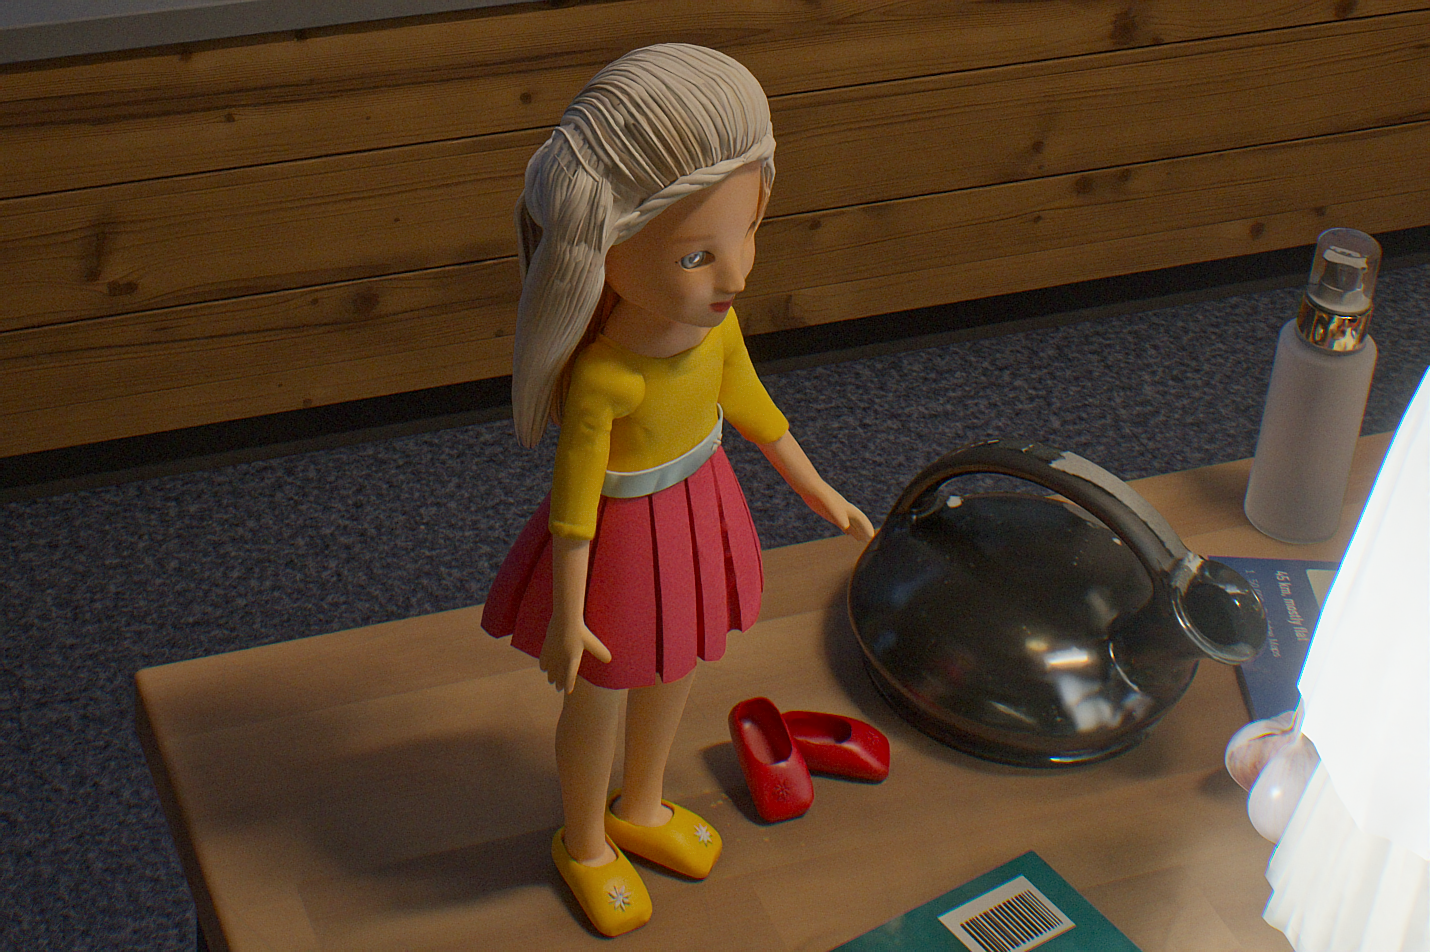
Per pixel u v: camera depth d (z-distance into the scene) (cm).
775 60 240.4
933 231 255.1
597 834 102.2
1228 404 261.7
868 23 242.0
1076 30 250.3
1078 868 105.9
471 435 250.6
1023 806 108.5
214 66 221.8
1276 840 105.8
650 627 95.5
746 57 239.2
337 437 247.3
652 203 88.3
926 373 263.1
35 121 218.5
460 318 241.2
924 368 263.8
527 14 229.7
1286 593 119.7
